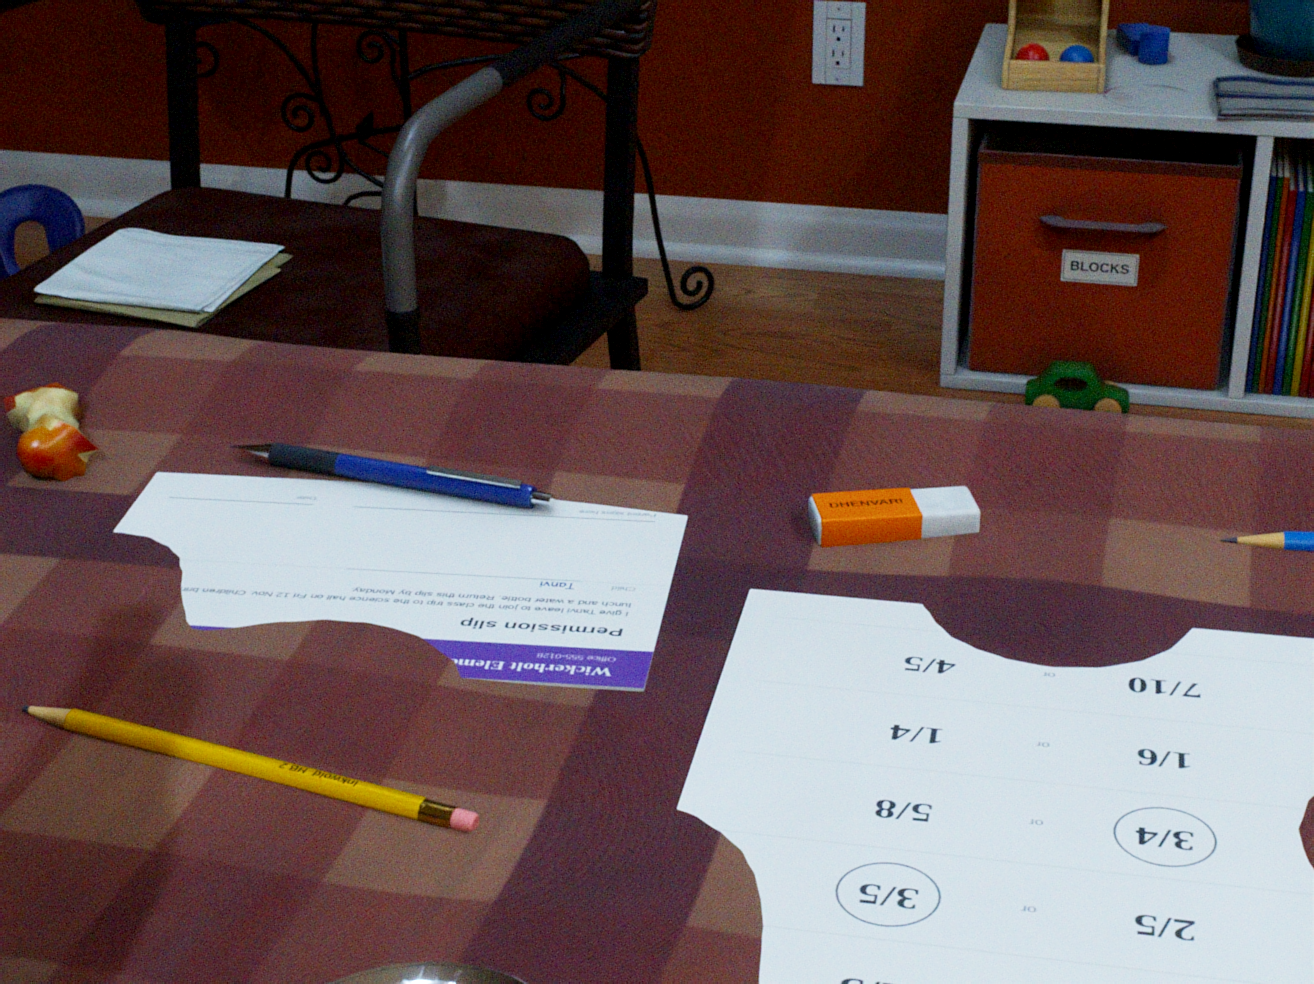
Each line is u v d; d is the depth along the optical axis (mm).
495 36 1965
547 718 729
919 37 2983
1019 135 2939
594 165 3177
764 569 816
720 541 836
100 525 853
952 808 679
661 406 911
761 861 656
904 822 673
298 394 941
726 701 735
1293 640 765
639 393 920
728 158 3124
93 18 3261
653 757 708
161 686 747
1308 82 2611
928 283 3088
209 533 846
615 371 948
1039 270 2694
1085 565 811
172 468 898
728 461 881
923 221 3090
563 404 918
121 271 1848
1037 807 679
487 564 821
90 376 960
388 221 1508
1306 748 706
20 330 1007
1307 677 743
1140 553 820
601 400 918
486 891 644
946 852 659
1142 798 682
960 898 639
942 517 831
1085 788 688
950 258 2696
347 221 1977
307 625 783
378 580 811
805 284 3091
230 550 833
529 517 854
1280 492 848
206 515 859
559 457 892
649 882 646
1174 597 792
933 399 915
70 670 756
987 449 878
